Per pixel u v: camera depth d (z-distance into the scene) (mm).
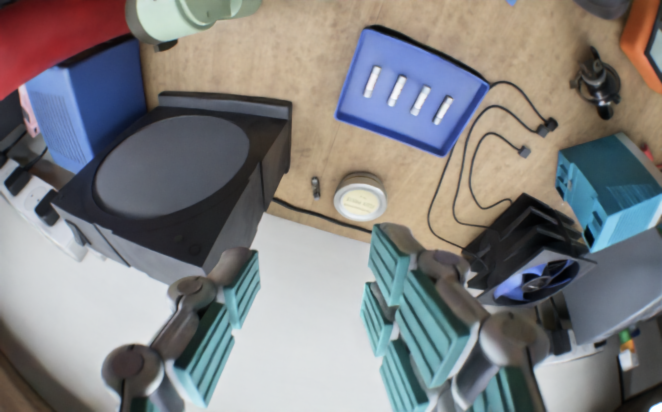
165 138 160
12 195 148
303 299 246
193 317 50
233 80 185
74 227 106
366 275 286
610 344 276
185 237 104
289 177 255
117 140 151
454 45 140
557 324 237
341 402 181
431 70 155
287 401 171
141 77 180
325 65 168
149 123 172
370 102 183
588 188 137
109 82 142
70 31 68
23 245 150
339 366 206
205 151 153
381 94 176
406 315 55
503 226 237
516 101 155
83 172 122
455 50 142
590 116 138
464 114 171
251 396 166
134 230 101
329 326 232
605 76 88
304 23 147
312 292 254
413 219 271
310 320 232
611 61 96
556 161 180
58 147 151
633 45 64
